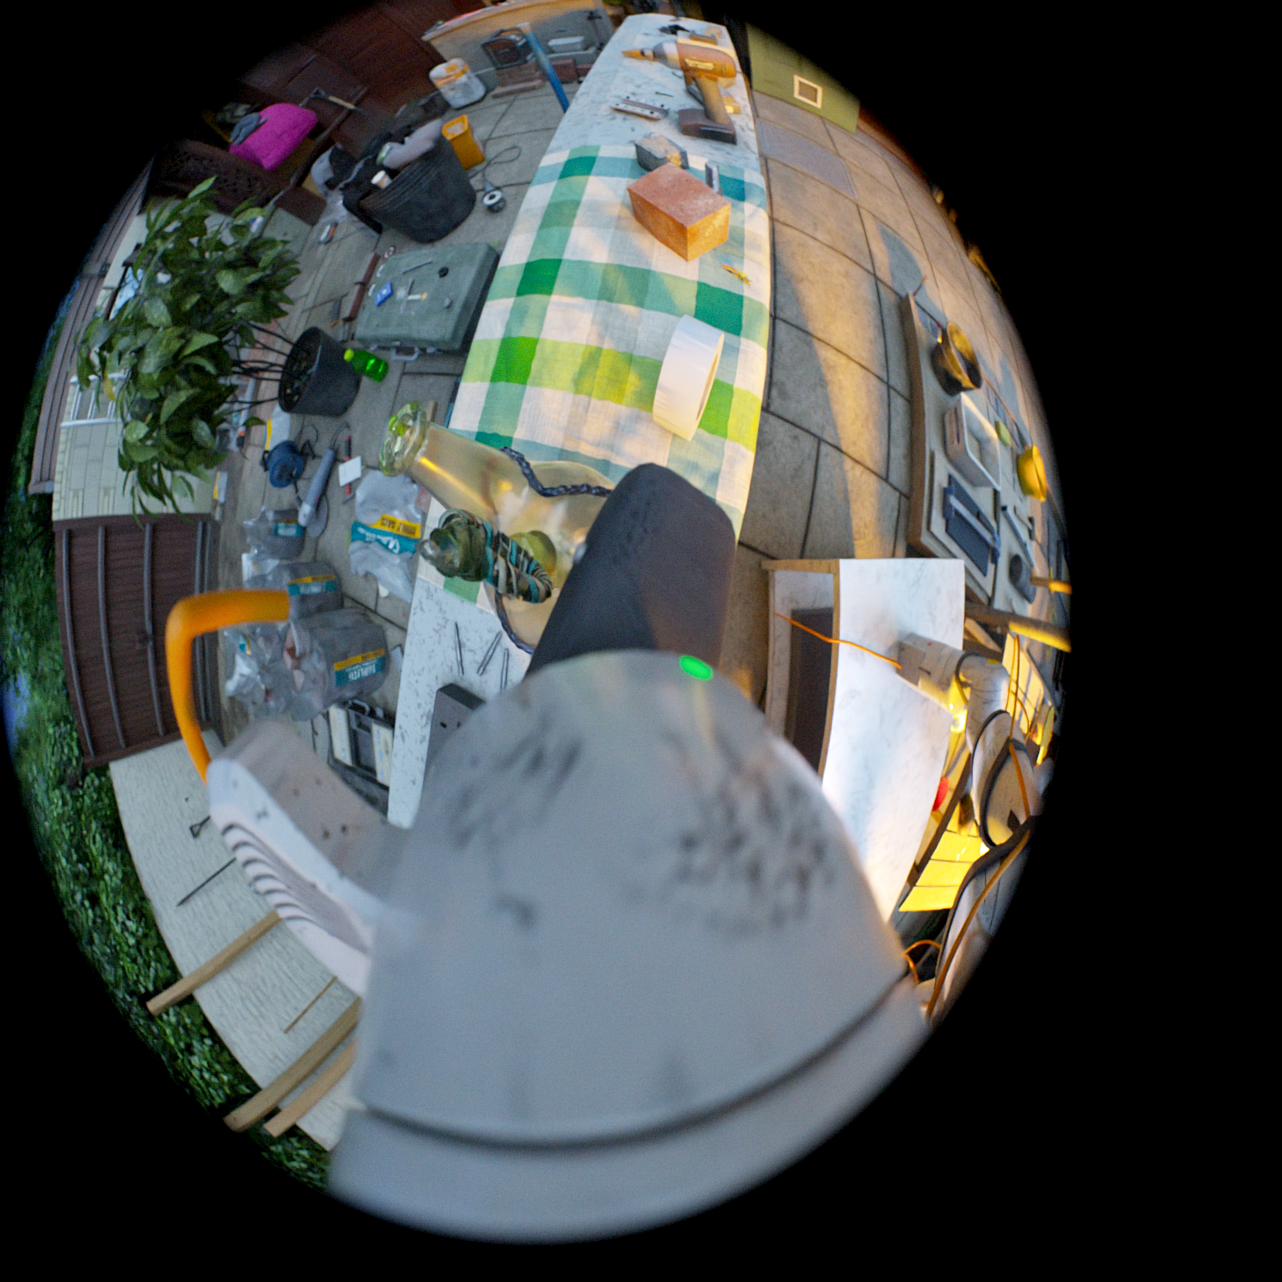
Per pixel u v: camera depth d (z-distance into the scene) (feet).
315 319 6.248
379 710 5.620
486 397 1.447
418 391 5.199
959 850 0.862
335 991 5.069
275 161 3.062
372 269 5.415
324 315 6.107
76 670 3.606
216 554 8.730
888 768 1.473
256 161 2.746
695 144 0.867
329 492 6.092
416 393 5.216
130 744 6.168
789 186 2.447
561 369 1.295
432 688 1.647
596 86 0.964
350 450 5.828
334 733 6.149
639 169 1.022
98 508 4.082
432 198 3.781
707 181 0.828
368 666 5.171
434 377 5.070
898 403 2.556
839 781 1.654
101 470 3.859
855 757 1.603
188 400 2.273
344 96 3.069
